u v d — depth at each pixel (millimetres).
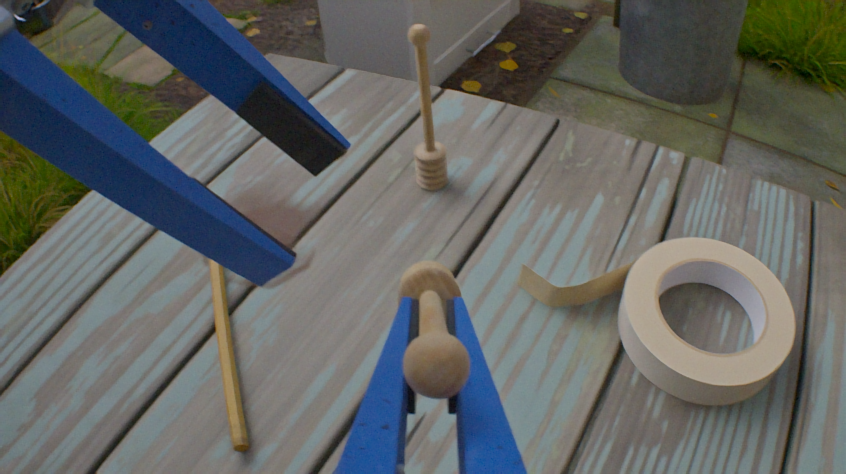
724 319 285
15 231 1321
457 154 400
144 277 339
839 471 214
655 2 1484
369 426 101
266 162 411
